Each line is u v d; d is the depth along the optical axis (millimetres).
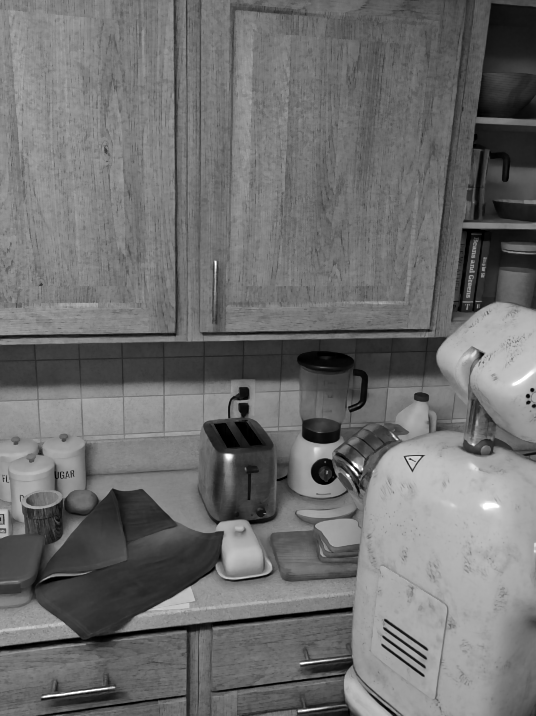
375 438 1024
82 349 1768
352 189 1464
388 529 878
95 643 1320
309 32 1355
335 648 1448
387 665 909
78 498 1633
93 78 1296
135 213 1389
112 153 1342
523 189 1888
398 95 1426
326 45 1367
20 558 1361
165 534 1574
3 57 1255
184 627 1371
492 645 797
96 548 1491
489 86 1545
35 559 1352
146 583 1391
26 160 1313
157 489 1792
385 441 1020
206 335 1511
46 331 1415
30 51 1262
